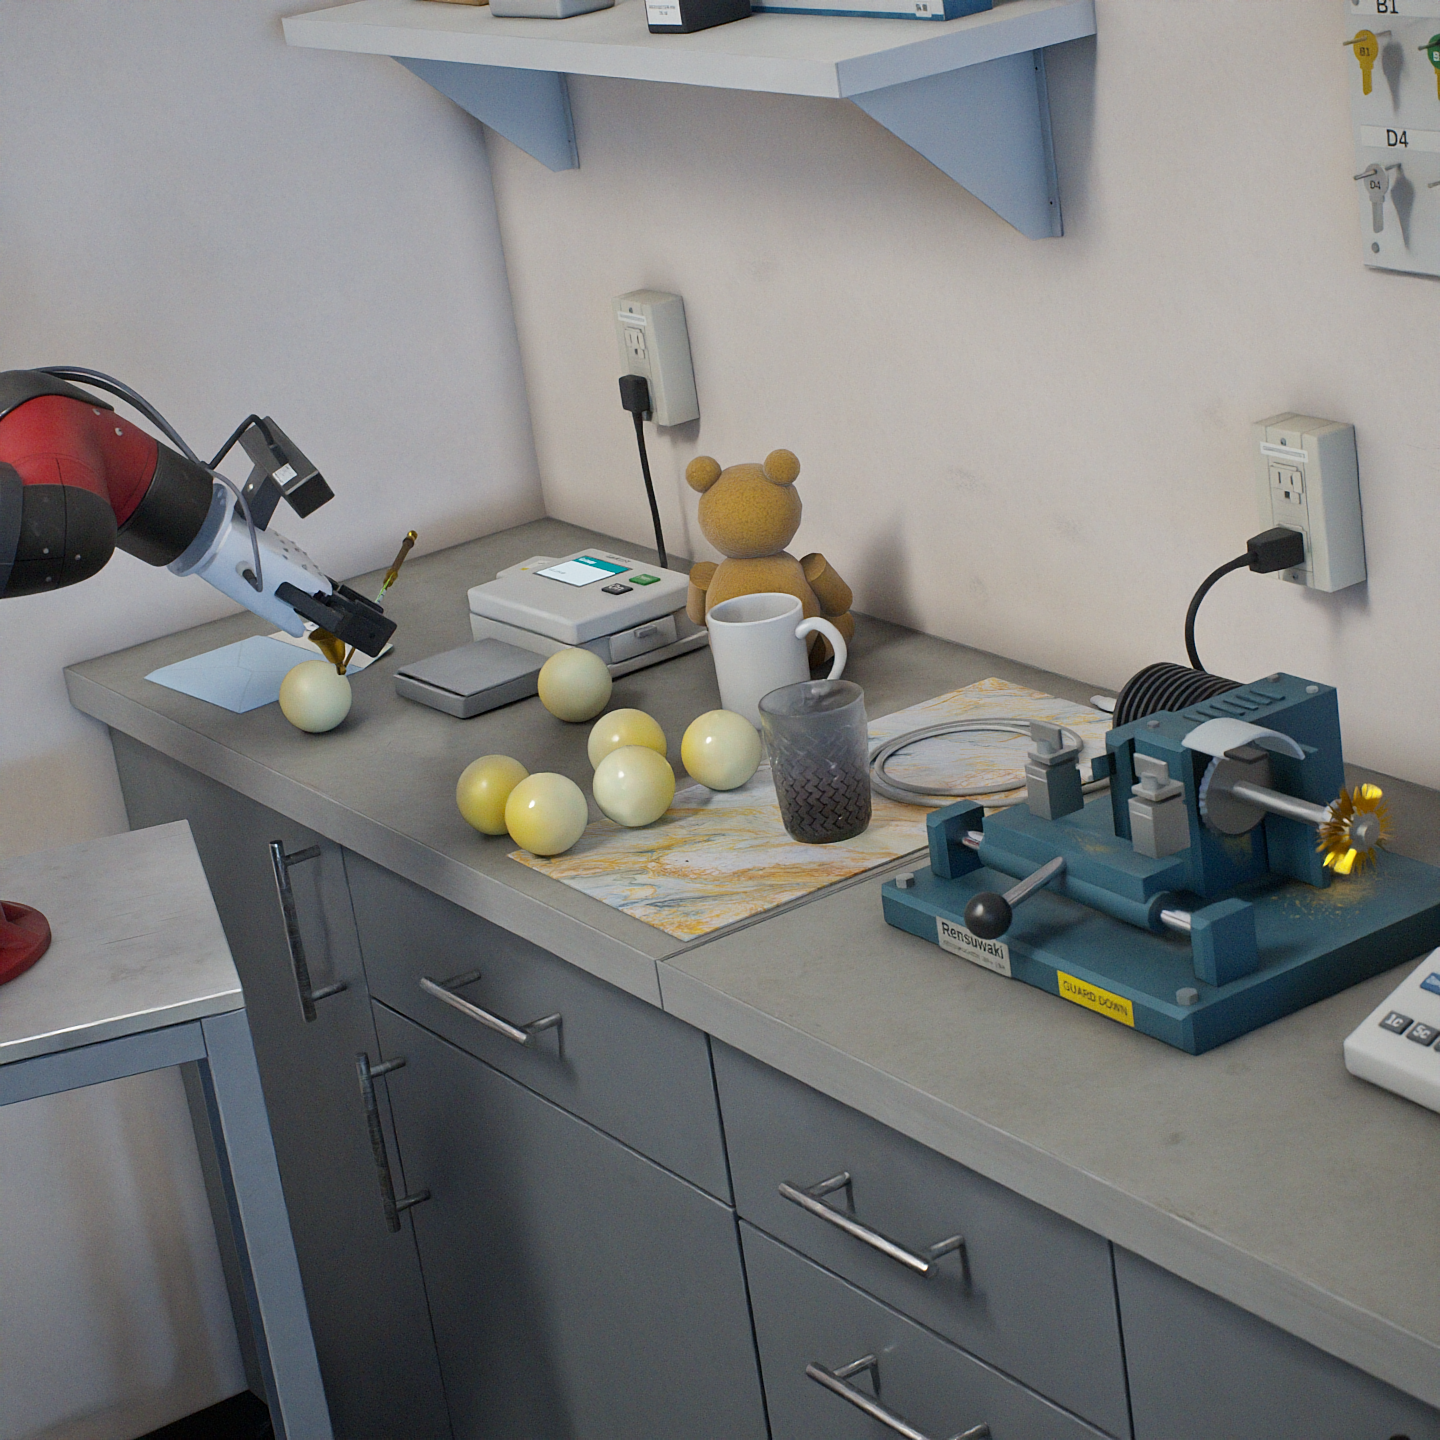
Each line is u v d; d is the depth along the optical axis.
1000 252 2.739
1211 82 2.463
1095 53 2.564
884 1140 2.258
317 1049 3.088
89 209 3.195
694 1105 2.479
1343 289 2.410
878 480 2.988
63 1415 3.438
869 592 3.054
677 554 3.328
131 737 3.259
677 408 3.197
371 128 3.338
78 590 3.267
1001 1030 2.203
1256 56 2.415
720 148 3.045
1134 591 2.721
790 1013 2.275
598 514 3.441
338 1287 3.225
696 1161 2.504
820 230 2.949
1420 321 2.353
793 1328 2.451
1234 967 2.151
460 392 3.452
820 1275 2.392
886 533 3.002
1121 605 2.741
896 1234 2.282
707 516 2.872
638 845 2.601
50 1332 3.411
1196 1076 2.101
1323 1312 1.842
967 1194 2.188
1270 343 2.493
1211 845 2.275
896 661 2.932
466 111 3.391
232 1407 3.541
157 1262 3.462
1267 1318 1.888
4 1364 3.390
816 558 2.902
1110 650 2.772
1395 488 2.425
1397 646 2.474
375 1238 3.105
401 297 3.393
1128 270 2.607
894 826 2.562
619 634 2.981
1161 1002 2.140
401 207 3.373
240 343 3.307
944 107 2.587
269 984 3.142
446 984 2.717
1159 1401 2.068
